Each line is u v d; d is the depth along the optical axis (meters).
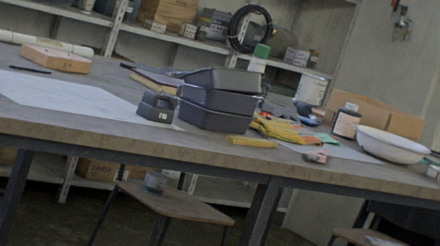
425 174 4.400
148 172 4.968
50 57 4.023
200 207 5.007
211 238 6.550
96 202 6.523
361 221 5.719
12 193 4.628
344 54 7.225
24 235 5.509
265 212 3.721
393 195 4.079
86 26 6.671
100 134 3.213
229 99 3.830
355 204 7.026
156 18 6.541
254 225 3.713
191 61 7.198
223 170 3.571
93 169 6.412
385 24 7.048
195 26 6.559
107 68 4.480
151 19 6.545
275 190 3.718
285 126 4.157
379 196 4.037
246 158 3.564
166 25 6.603
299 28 7.522
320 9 7.420
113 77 4.299
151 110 3.622
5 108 3.125
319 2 7.433
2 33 4.277
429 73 6.781
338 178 3.834
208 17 6.987
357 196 3.970
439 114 6.752
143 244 5.998
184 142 3.469
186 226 6.635
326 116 4.864
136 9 6.478
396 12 7.003
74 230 5.852
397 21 6.852
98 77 4.183
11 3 5.760
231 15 7.089
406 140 4.578
